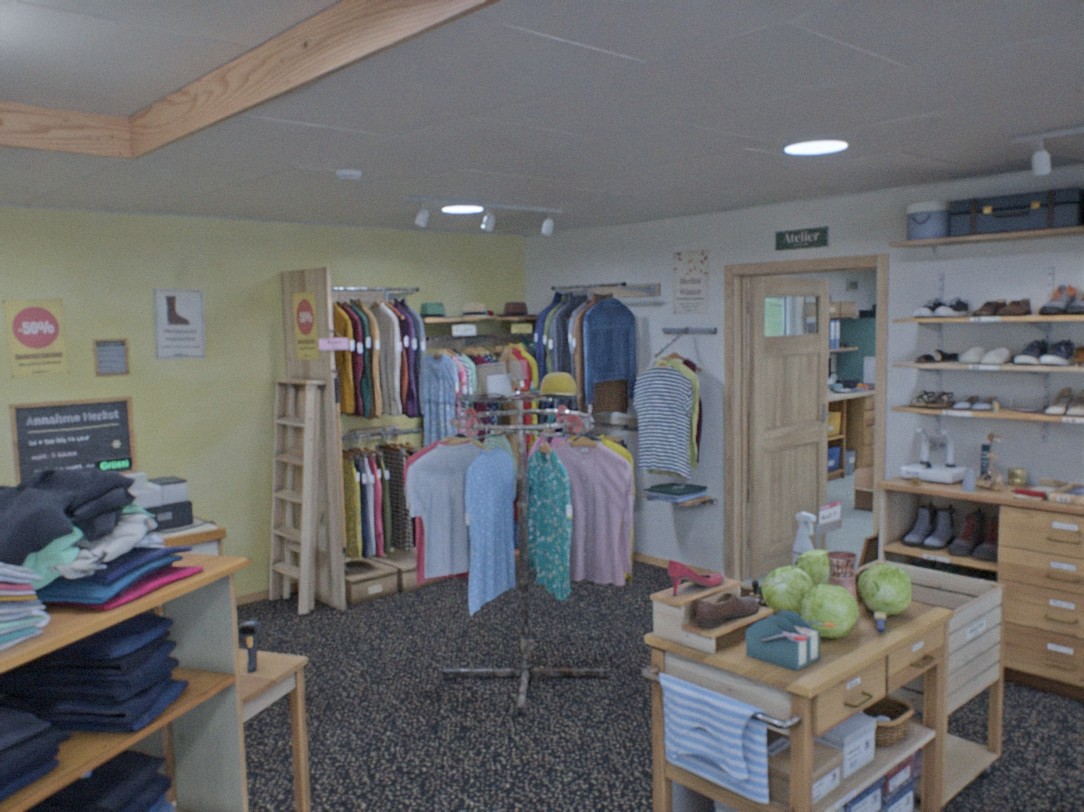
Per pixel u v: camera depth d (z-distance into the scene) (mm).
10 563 1802
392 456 5968
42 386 4869
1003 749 3613
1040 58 2400
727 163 3952
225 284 5518
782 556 6200
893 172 4318
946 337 4733
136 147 3437
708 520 6013
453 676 4433
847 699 2488
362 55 2220
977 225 4313
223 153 3462
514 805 3278
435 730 3892
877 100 2837
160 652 2064
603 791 3360
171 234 5281
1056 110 3046
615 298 6069
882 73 2515
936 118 3127
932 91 2736
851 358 10350
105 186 4202
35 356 4835
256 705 2588
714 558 6004
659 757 2773
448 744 3761
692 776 2686
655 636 2740
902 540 4750
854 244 5070
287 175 4002
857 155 3832
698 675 2643
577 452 4205
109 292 5070
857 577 3019
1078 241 4237
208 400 5491
